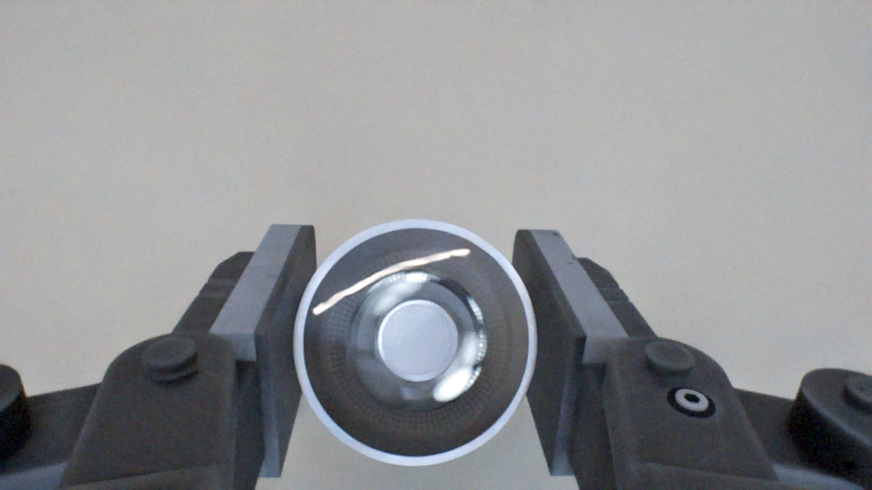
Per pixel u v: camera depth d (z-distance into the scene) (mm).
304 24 132
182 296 125
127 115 126
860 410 54
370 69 133
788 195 142
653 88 140
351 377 79
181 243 125
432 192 132
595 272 92
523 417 130
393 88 133
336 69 132
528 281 91
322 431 125
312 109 131
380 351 81
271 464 72
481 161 134
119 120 126
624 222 137
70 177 124
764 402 63
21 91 124
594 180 137
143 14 128
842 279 141
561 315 72
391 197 131
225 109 129
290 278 78
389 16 134
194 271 125
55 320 121
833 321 140
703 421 52
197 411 51
